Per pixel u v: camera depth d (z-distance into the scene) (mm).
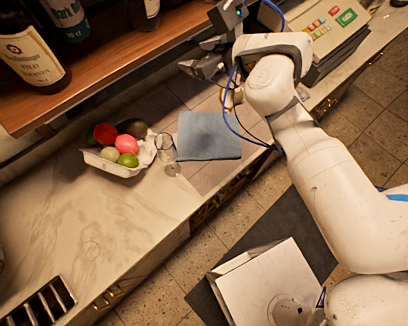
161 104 906
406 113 2082
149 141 827
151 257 961
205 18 577
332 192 272
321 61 888
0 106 452
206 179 795
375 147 1934
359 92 2159
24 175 775
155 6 502
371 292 285
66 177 779
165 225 733
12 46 371
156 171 800
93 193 762
